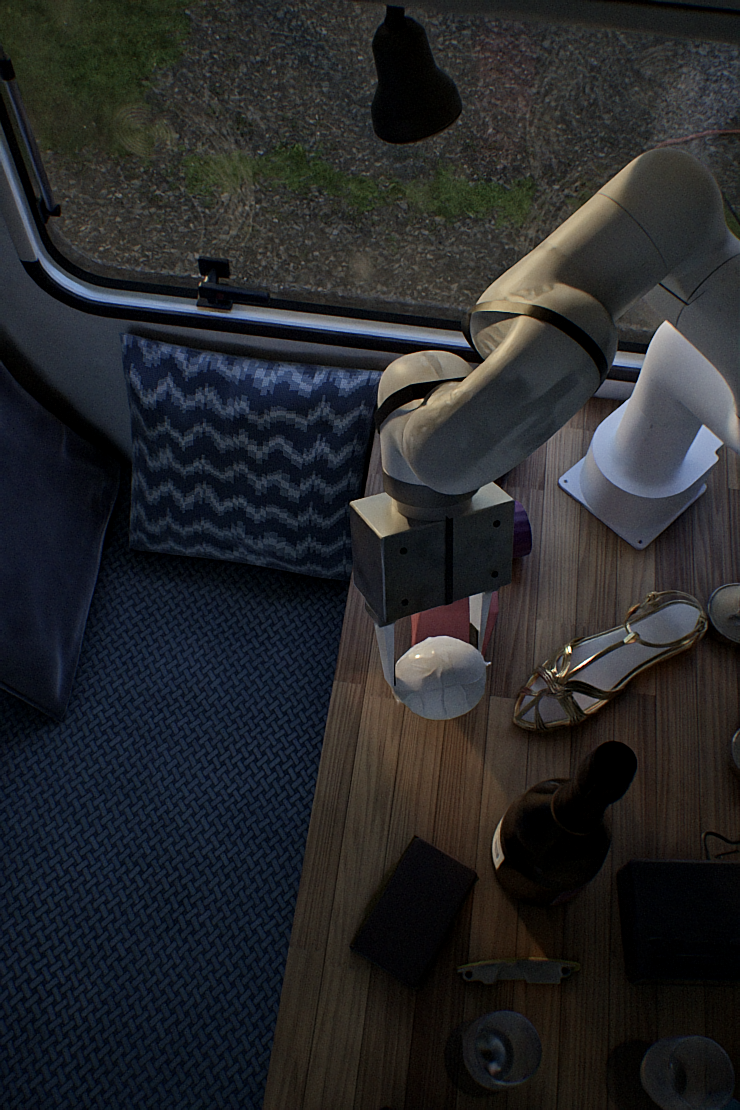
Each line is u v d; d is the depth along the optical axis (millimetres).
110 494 1450
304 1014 907
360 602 1113
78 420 1474
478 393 672
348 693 1060
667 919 907
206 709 1335
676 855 988
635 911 910
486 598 867
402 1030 903
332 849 979
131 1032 1148
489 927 949
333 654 1381
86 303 1241
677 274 763
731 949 896
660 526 1168
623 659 1073
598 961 937
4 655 1223
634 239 692
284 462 1281
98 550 1397
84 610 1353
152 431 1289
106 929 1201
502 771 1024
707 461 1131
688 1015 917
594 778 703
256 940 1195
